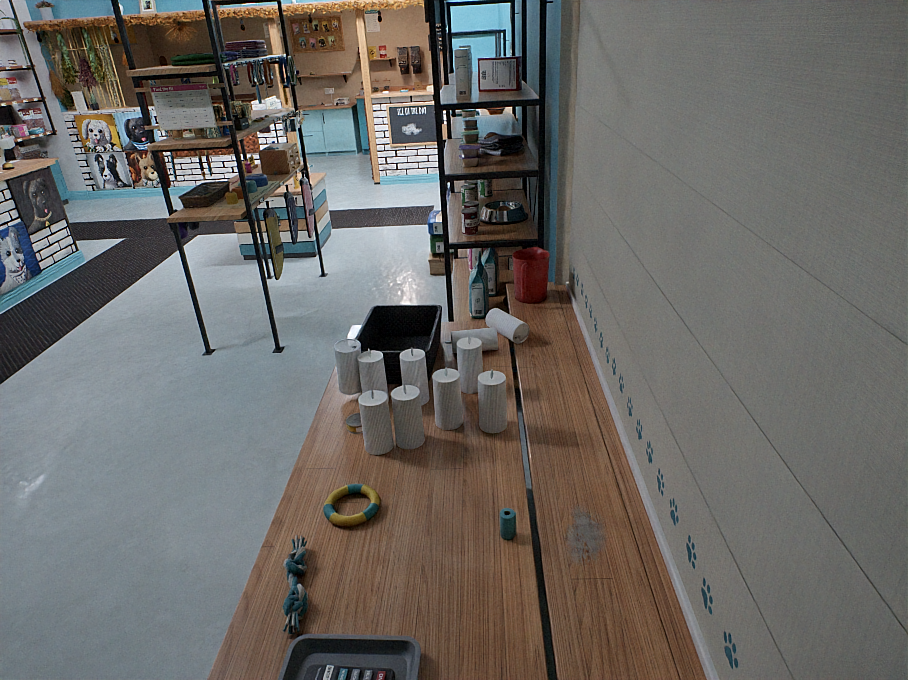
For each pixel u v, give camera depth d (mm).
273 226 3701
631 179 1415
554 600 1142
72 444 3040
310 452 1586
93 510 2594
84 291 4970
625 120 1460
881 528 555
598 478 1440
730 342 880
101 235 6454
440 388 1585
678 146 1083
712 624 982
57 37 7141
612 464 1482
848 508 605
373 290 4645
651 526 1295
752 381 812
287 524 1355
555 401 1743
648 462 1338
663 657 1029
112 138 7695
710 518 973
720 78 887
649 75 1246
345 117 9663
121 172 7887
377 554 1262
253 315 4348
